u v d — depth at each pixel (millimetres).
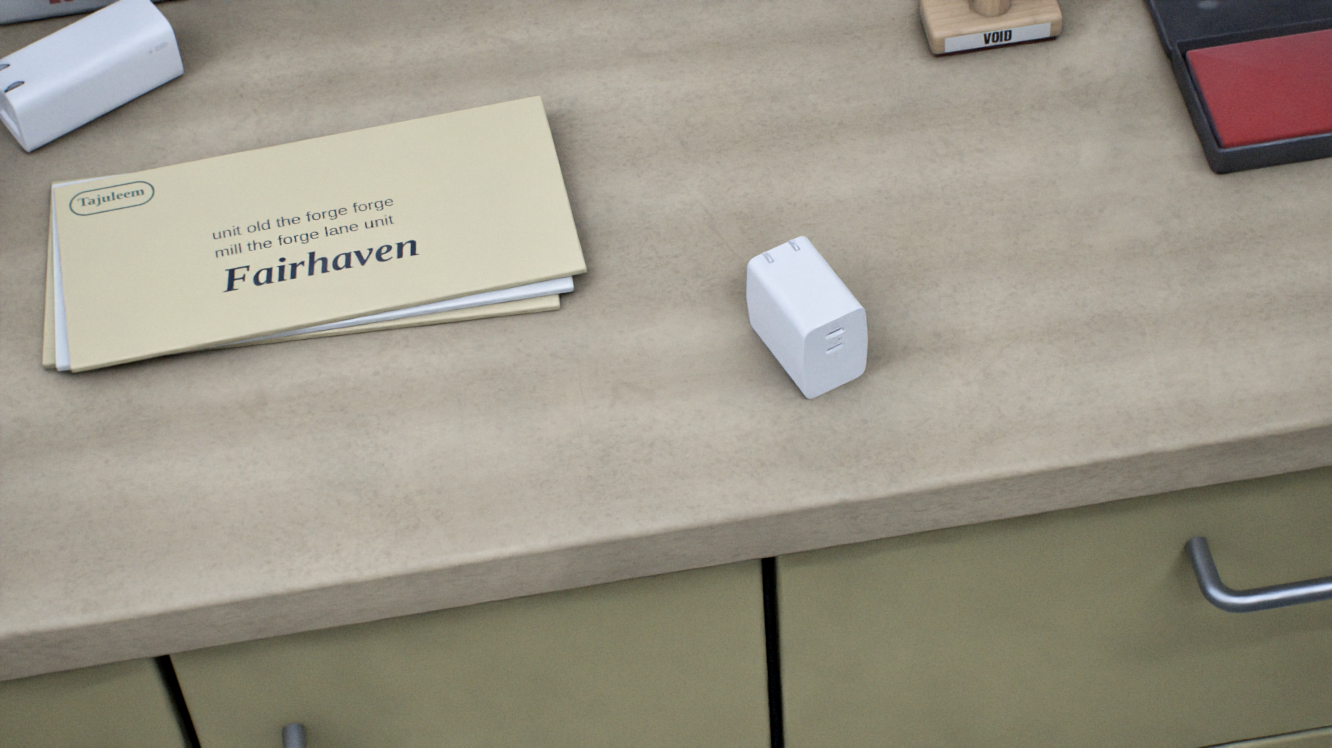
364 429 1185
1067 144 1268
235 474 1173
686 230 1247
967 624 1260
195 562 1145
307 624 1155
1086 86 1291
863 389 1184
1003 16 1299
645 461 1166
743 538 1158
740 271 1230
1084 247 1228
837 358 1171
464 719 1254
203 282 1227
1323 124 1248
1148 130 1271
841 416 1175
